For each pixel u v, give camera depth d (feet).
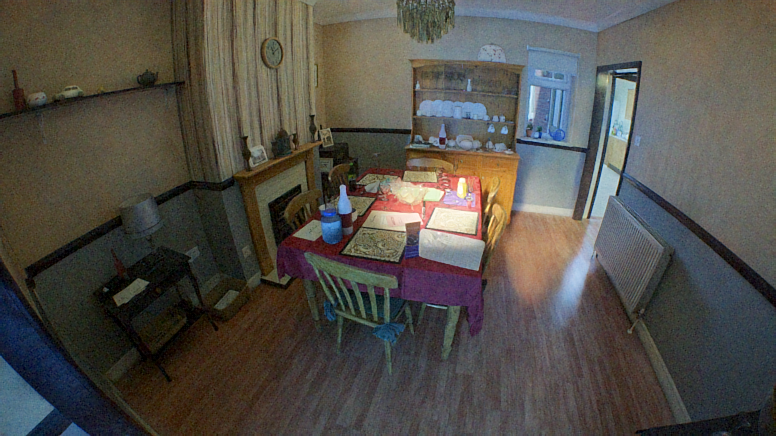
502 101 10.216
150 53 4.110
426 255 4.579
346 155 12.254
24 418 0.645
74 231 3.135
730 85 2.554
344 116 12.363
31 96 1.885
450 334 4.858
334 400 4.387
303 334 5.867
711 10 2.534
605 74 8.222
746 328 2.056
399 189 7.182
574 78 9.063
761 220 2.090
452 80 10.414
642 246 5.167
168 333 4.369
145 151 4.597
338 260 4.606
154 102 4.567
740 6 1.869
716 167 3.135
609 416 3.436
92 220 3.510
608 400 3.743
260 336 5.677
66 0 2.036
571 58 8.680
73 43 2.460
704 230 3.400
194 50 4.484
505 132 10.249
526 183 11.407
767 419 0.797
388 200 6.622
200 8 4.040
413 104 10.847
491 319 6.265
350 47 10.926
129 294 3.546
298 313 6.480
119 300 3.376
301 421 3.916
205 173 5.751
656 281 4.625
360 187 7.526
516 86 9.801
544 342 5.417
